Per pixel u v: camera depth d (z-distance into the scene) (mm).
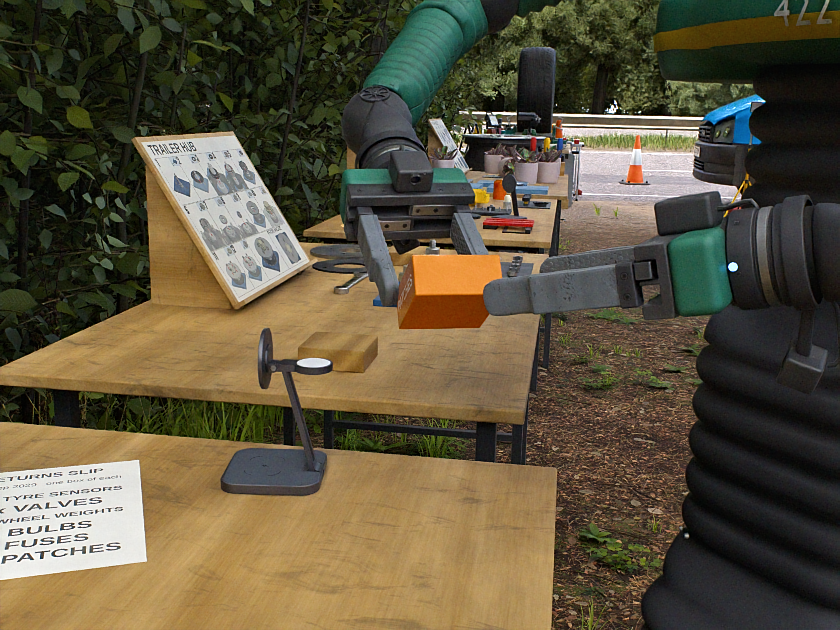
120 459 887
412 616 627
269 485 812
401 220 795
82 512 770
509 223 2627
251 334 1377
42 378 1148
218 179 1680
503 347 1339
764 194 965
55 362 1205
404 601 646
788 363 576
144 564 688
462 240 764
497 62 35688
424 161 783
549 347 3956
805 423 869
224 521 762
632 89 37246
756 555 921
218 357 1249
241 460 866
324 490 828
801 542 874
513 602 648
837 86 875
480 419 1069
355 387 1132
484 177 4611
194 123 2903
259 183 1865
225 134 1829
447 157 4319
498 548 727
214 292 1540
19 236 2095
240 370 1191
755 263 542
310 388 1123
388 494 823
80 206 3128
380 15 5947
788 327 920
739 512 934
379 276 718
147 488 822
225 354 1264
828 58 847
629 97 37737
